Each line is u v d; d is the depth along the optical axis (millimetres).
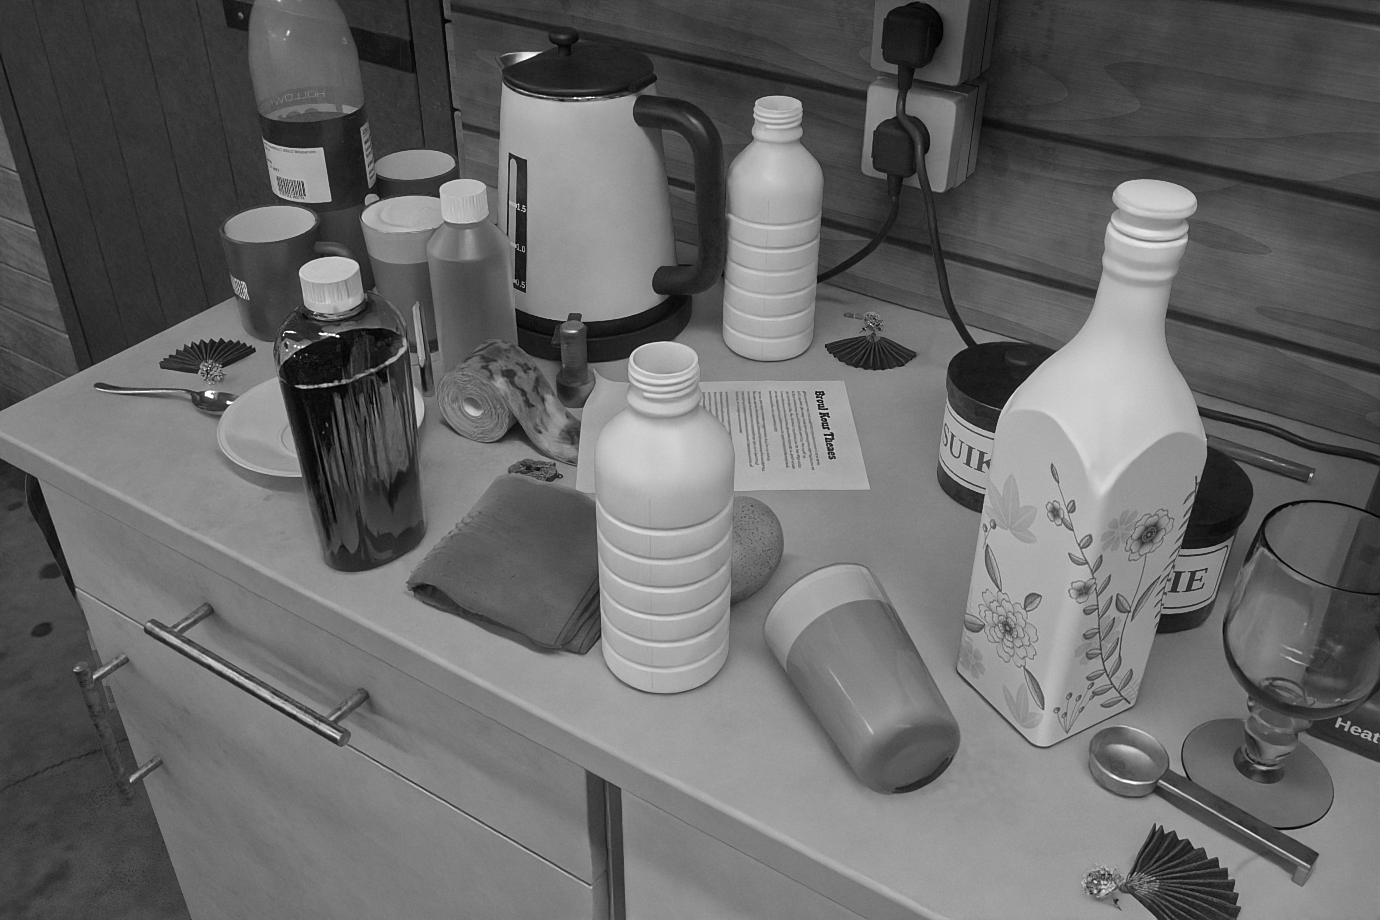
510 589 779
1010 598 692
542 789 819
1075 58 947
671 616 707
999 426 659
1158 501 636
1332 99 866
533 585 781
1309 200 905
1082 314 1043
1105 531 626
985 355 891
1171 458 621
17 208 2021
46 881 1702
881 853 654
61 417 982
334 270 741
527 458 930
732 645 780
